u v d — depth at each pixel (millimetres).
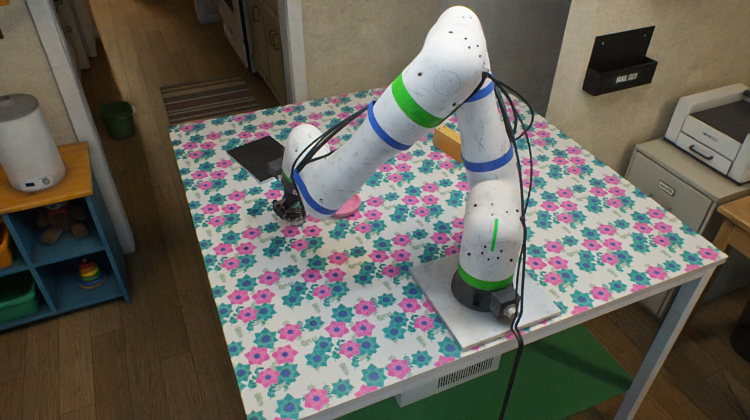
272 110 2119
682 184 2155
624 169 2464
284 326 1301
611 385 1961
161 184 3238
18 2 1991
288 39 2503
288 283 1410
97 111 3901
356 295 1382
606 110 2174
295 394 1160
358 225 1595
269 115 2088
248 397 1153
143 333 2388
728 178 2118
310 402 1146
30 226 2323
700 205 2105
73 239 2323
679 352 2363
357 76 2769
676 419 2117
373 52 2729
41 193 2073
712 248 1546
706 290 2170
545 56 3260
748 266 2544
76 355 2292
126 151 3506
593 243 1553
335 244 1529
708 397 2194
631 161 2366
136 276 2652
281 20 2522
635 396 1934
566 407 1889
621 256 1513
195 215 1616
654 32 2035
